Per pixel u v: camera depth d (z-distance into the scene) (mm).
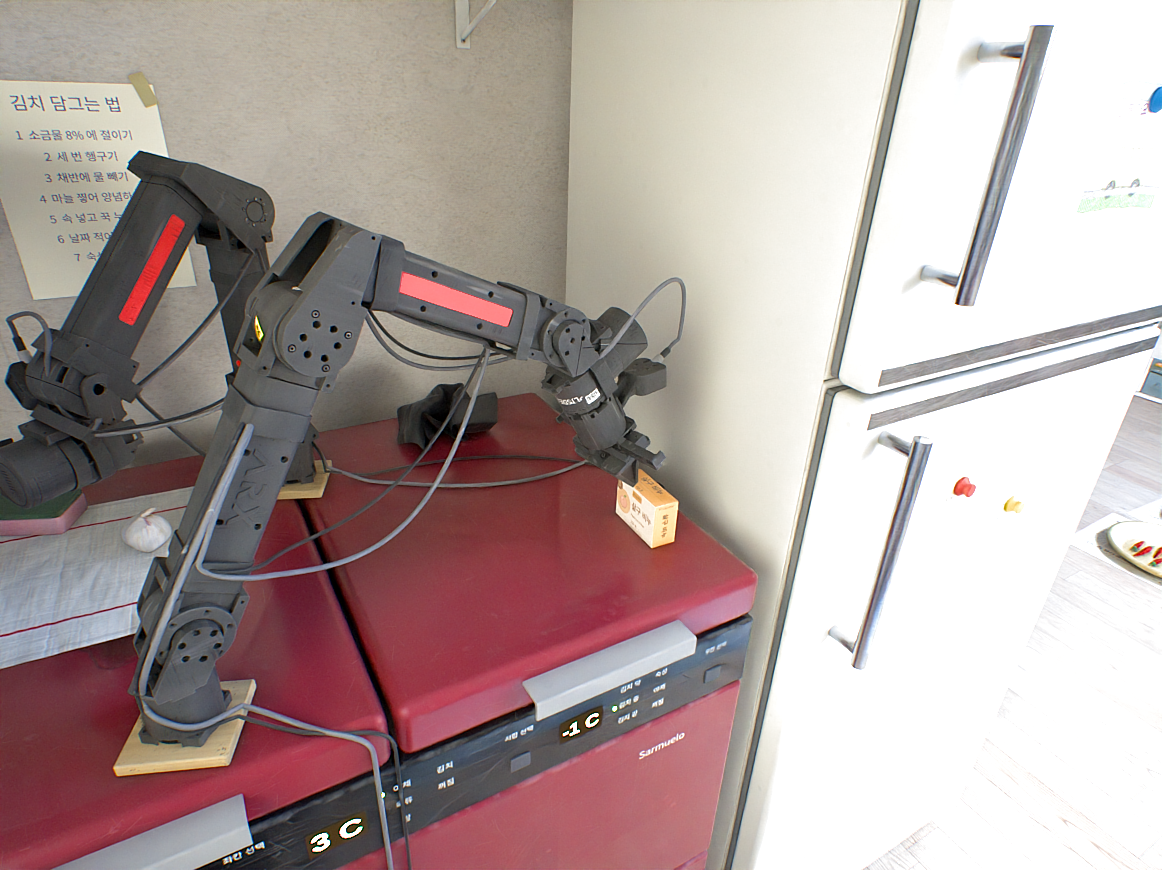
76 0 875
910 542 991
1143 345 1109
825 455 866
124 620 748
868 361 783
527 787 807
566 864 921
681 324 839
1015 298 864
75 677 680
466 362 1359
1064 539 1293
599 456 860
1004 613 1295
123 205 984
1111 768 1810
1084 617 2331
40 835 543
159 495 963
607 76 1090
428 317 603
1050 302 910
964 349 853
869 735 1210
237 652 718
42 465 675
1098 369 1066
